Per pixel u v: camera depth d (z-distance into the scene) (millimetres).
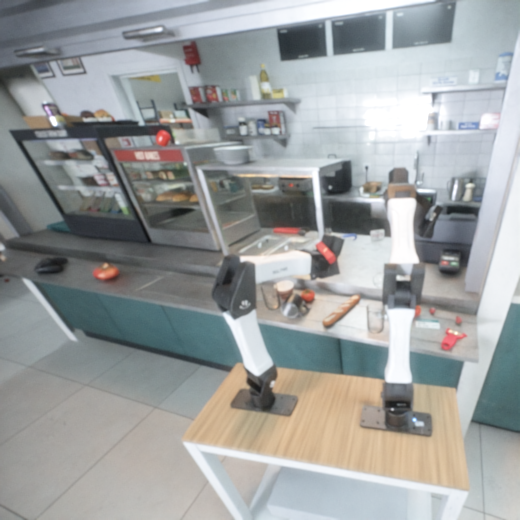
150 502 1335
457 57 2310
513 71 752
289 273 728
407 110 2605
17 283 3383
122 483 1412
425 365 1359
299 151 3112
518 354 1217
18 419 1751
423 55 2368
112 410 1786
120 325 2080
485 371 1224
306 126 2949
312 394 878
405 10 2251
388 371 707
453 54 2308
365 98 2655
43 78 3593
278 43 2631
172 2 918
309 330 1059
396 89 2545
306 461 706
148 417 1734
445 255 1248
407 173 757
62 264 1642
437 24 2238
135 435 1634
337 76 2629
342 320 1089
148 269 1552
